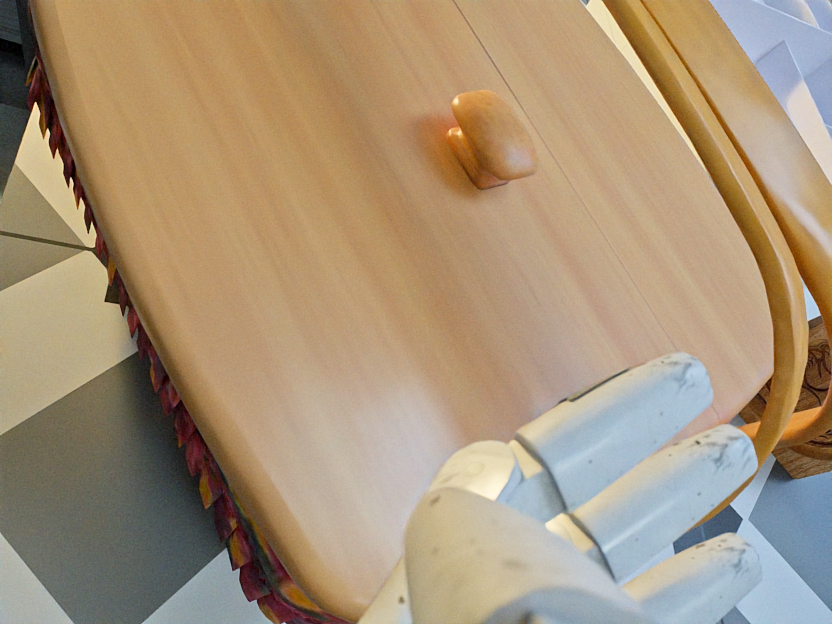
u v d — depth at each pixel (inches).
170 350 8.35
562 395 10.60
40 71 11.60
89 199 9.00
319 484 8.29
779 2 24.29
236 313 8.85
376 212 10.66
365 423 8.93
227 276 9.04
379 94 11.92
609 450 3.51
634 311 12.23
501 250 11.47
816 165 8.45
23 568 11.25
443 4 13.99
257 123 10.44
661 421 3.61
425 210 11.13
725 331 13.10
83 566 11.63
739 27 22.18
